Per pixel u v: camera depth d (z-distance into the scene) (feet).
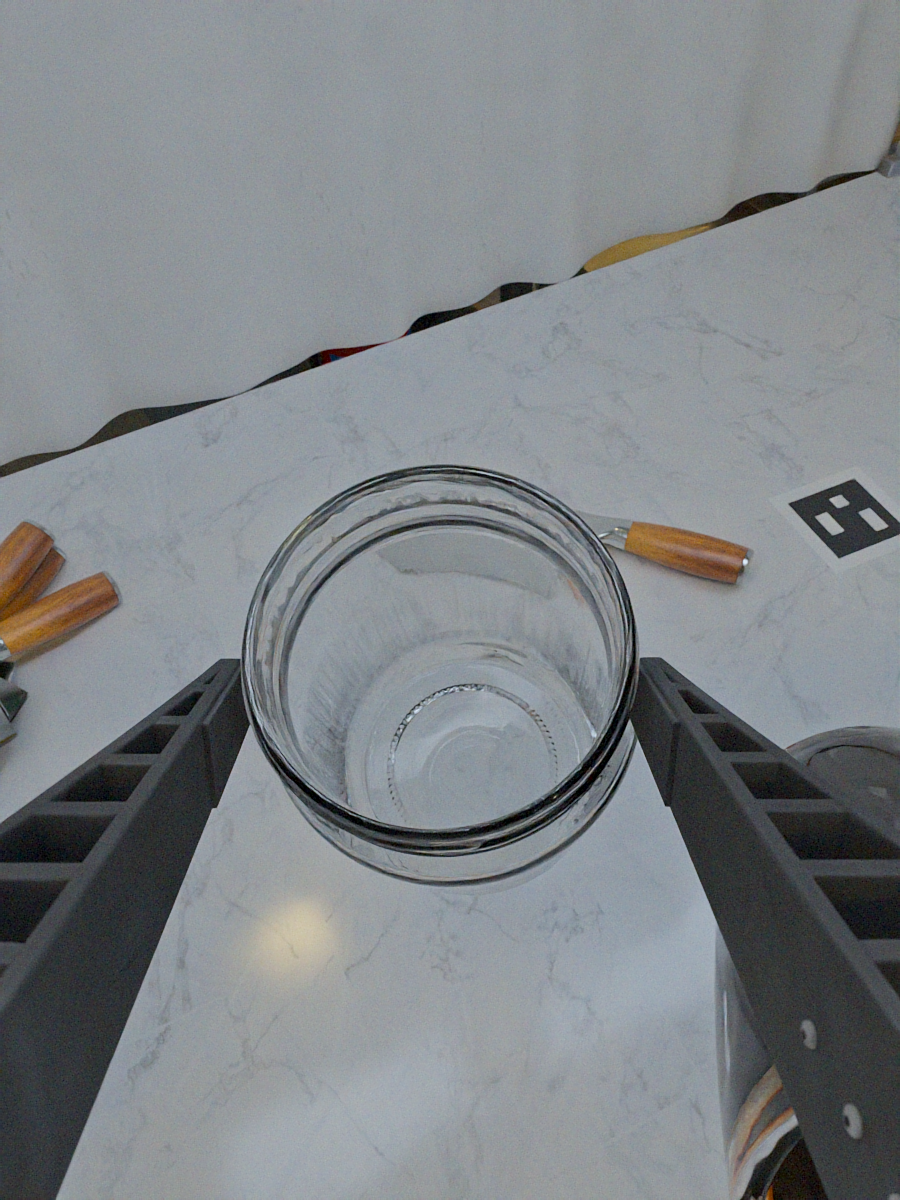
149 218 2.185
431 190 2.509
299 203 2.370
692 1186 1.355
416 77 2.255
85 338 2.433
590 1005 1.526
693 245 2.957
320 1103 1.469
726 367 2.551
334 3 2.001
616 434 2.416
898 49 2.826
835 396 2.434
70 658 2.098
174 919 1.684
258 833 1.778
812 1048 0.261
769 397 2.455
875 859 0.309
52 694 2.037
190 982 1.609
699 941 1.576
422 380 2.635
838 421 2.372
